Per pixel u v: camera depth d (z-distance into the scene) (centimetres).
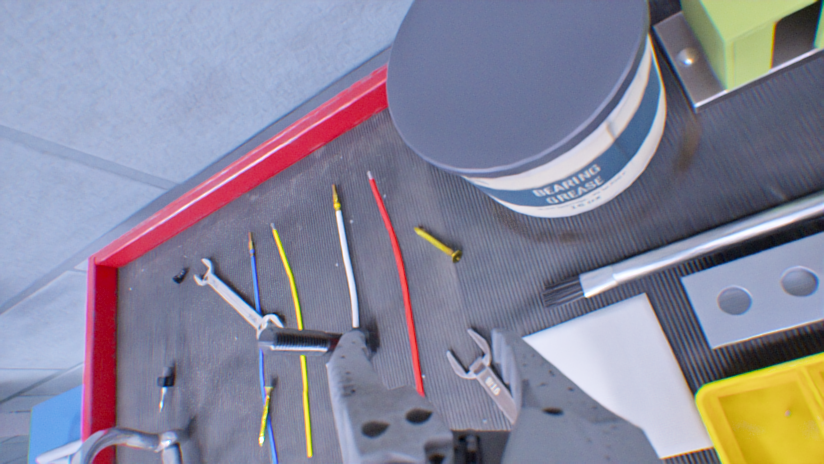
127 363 41.1
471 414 24.7
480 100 18.9
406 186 29.9
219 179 36.7
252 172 35.9
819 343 18.3
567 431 10.6
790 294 18.1
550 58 17.7
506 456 10.0
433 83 20.3
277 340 22.6
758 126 20.8
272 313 33.5
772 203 20.0
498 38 19.1
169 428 36.5
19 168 37.6
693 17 21.0
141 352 40.4
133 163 39.6
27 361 78.4
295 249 33.6
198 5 28.2
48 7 26.4
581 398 13.6
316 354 24.9
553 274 24.0
